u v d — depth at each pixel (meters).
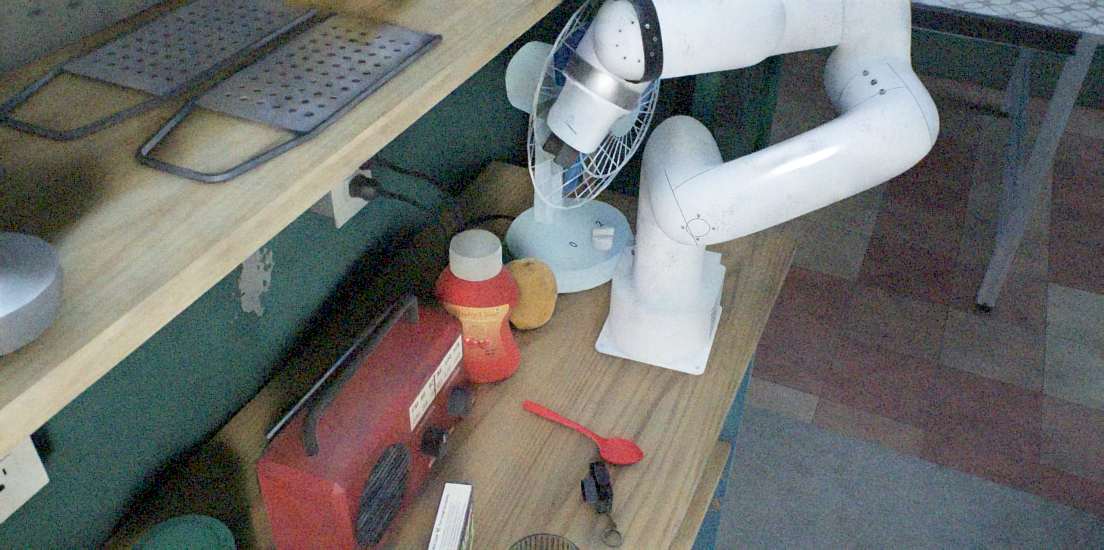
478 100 1.369
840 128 0.841
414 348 0.891
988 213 2.967
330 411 0.822
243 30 0.722
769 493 2.038
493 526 0.901
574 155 0.935
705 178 0.873
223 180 0.557
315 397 0.835
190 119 0.617
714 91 1.247
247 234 0.527
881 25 0.874
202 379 0.955
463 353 0.957
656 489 0.945
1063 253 2.807
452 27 0.753
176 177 0.561
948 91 3.654
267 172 0.569
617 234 1.240
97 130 0.601
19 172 0.558
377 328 0.852
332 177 0.590
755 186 0.861
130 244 0.506
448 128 1.305
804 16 0.864
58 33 0.693
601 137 0.915
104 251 0.500
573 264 1.185
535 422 1.011
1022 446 2.177
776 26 0.832
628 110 0.916
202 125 0.612
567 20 1.603
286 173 0.569
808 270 2.690
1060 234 2.888
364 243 1.179
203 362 0.950
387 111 0.637
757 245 1.290
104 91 0.643
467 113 1.347
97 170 0.563
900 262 2.738
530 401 1.029
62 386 0.432
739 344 1.125
